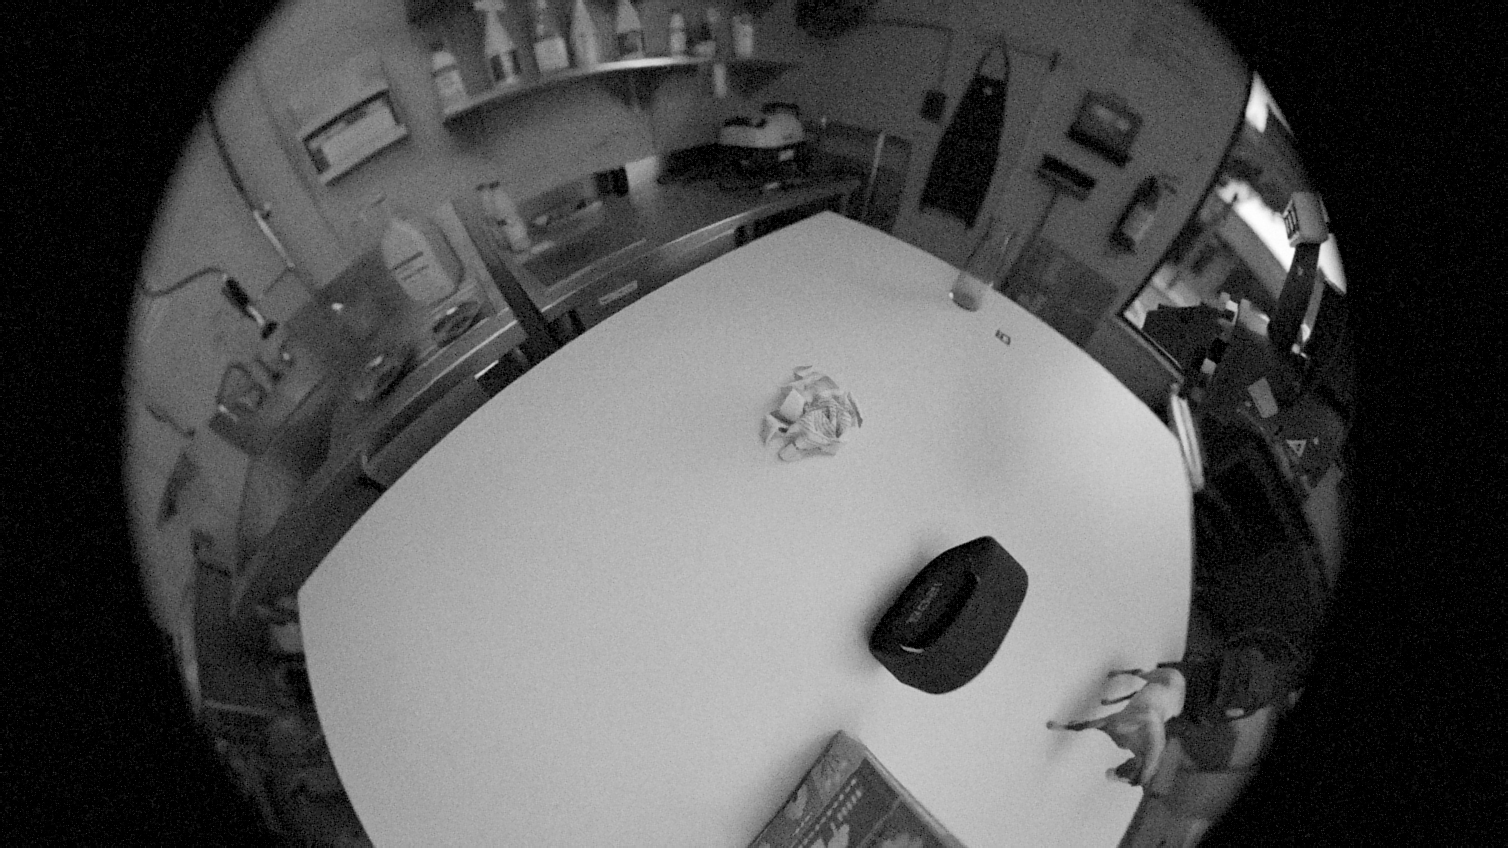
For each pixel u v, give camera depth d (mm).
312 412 509
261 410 359
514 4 339
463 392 488
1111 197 656
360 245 484
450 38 290
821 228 769
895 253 703
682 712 235
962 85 827
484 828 126
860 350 495
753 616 289
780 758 208
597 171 935
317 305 437
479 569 301
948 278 648
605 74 608
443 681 219
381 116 304
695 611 292
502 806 149
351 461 374
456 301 646
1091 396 446
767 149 929
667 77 821
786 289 591
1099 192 689
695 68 730
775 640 275
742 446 399
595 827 156
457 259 750
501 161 675
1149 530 281
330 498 349
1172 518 280
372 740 143
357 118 256
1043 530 314
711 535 337
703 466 384
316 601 223
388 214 440
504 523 337
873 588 299
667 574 313
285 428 433
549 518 344
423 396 462
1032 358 499
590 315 692
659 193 968
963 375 467
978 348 507
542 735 207
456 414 496
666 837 157
